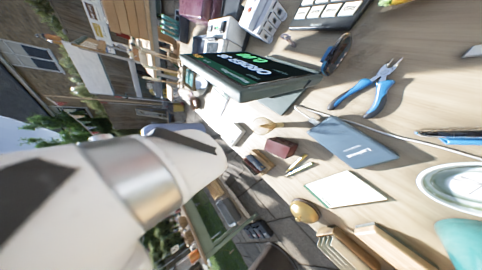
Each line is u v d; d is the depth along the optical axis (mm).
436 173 164
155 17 748
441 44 147
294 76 178
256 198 1689
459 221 158
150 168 55
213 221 3484
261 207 1649
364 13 186
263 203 1599
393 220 213
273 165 378
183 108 3109
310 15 220
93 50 882
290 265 1377
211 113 620
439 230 166
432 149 168
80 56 1597
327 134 240
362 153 207
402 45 167
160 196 56
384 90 181
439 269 182
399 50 170
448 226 160
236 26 310
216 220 3238
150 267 58
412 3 155
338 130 225
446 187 162
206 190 3349
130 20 703
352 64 208
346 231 273
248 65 203
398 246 197
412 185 188
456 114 150
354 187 238
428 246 190
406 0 148
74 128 5746
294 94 281
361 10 178
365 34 190
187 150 86
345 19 192
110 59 3047
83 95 3720
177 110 3053
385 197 209
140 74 3596
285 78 169
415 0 153
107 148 53
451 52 144
